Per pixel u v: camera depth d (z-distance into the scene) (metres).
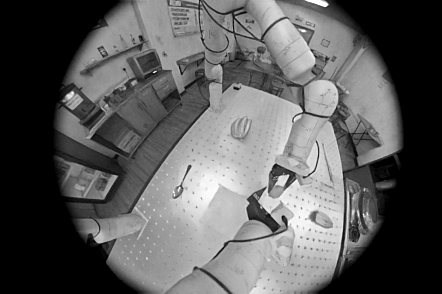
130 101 0.922
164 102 1.719
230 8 0.104
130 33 0.664
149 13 0.622
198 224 0.347
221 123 0.660
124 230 0.201
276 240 0.107
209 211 0.382
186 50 1.758
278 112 0.760
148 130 1.383
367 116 1.249
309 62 0.108
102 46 0.436
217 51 0.255
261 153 0.551
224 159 0.524
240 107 0.762
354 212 0.341
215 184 0.451
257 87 2.584
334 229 0.289
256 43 3.302
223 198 0.417
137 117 1.111
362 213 0.291
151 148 1.415
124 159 1.259
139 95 1.010
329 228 0.281
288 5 1.559
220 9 0.104
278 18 0.088
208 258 0.265
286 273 0.209
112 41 0.535
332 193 0.406
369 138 1.148
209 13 0.114
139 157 1.310
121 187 1.010
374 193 0.390
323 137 0.645
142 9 0.515
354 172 0.730
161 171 0.464
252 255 0.084
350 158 1.428
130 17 0.515
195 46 1.909
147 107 1.212
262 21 0.110
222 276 0.054
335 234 0.274
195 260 0.255
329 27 1.467
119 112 0.832
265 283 0.193
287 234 0.099
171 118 1.792
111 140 1.079
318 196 0.406
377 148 0.871
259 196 0.255
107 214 0.742
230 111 0.730
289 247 0.091
